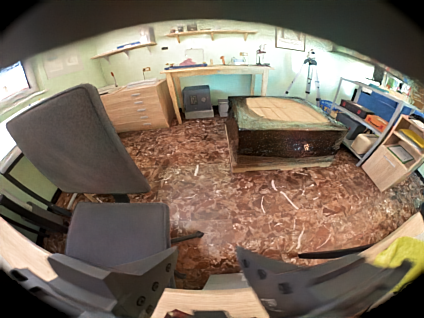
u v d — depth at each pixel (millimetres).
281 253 597
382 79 1433
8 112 409
